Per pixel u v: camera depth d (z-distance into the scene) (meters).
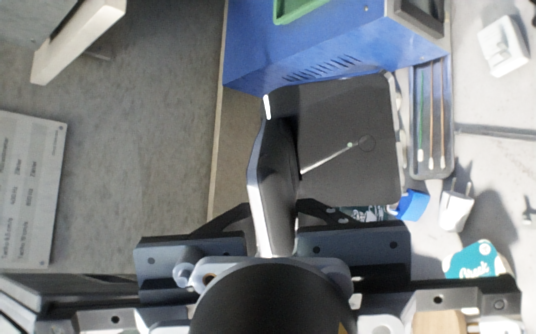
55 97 0.694
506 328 0.492
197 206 0.833
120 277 0.442
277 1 0.656
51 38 0.587
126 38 0.775
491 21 0.576
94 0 0.454
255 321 0.118
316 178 0.343
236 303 0.128
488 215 0.543
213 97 0.876
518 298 0.161
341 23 0.568
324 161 0.337
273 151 0.247
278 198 0.218
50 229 0.668
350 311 0.148
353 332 0.135
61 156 0.687
